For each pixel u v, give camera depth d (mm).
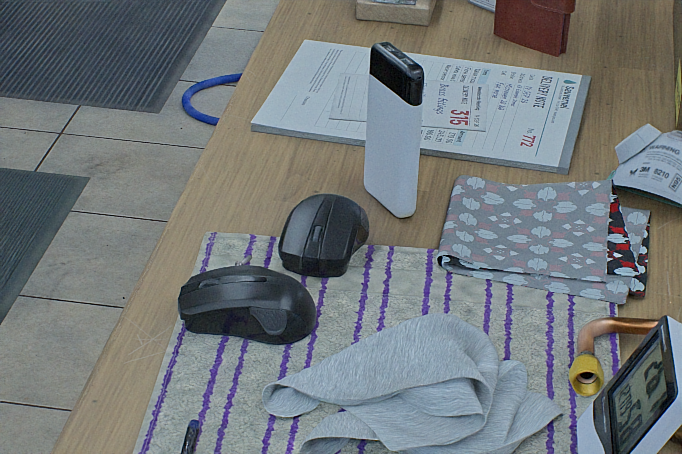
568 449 1203
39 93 3584
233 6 4043
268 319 1292
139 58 3756
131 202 3199
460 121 1644
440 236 1467
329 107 1662
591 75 1770
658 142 1525
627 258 1435
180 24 3927
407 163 1458
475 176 1565
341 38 1827
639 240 1468
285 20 1863
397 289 1379
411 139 1447
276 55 1782
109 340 1308
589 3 1943
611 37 1860
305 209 1414
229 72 3719
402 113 1439
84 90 3602
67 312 2862
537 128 1641
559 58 1805
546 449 1201
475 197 1509
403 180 1467
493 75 1743
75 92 3595
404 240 1458
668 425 1095
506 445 1174
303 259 1377
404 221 1487
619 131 1659
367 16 1868
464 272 1404
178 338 1305
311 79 1716
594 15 1912
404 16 1862
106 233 3095
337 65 1749
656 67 1795
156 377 1268
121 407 1233
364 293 1371
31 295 2904
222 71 3722
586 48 1831
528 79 1738
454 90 1704
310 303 1315
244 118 1650
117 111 3531
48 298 2900
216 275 1325
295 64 1746
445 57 1795
